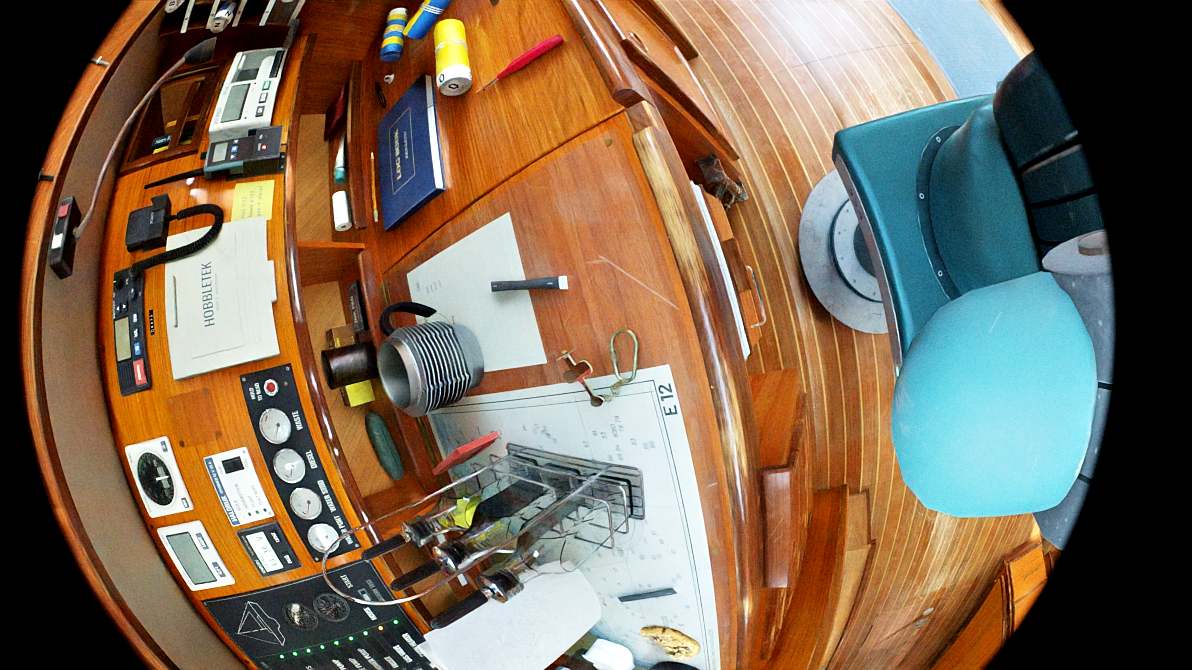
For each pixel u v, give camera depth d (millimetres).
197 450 263
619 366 326
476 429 475
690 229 245
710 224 594
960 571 390
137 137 160
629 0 574
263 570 268
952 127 116
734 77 858
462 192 416
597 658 349
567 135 315
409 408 395
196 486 243
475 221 408
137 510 132
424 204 462
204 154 282
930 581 504
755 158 899
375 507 602
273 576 280
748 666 240
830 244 743
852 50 566
